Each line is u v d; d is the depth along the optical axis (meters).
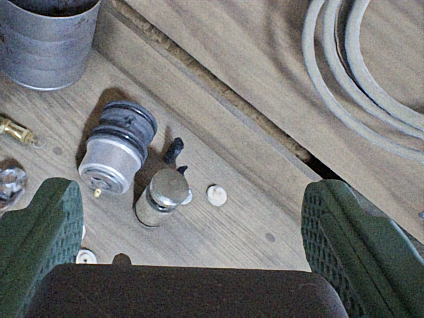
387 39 0.425
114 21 0.679
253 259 0.621
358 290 0.086
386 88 0.455
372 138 0.411
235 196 0.671
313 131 0.550
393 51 0.428
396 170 0.504
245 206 0.666
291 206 0.660
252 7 0.503
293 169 0.612
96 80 0.722
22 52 0.612
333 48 0.396
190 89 0.656
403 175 0.502
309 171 0.609
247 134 0.632
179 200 0.525
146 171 0.653
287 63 0.516
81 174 0.576
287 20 0.484
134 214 0.604
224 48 0.566
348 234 0.101
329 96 0.421
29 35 0.578
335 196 0.118
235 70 0.576
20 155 0.612
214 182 0.675
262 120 0.807
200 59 0.606
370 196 0.551
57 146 0.635
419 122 0.383
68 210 0.132
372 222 0.104
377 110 0.404
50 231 0.110
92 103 0.694
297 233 0.665
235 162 0.686
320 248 0.121
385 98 0.394
